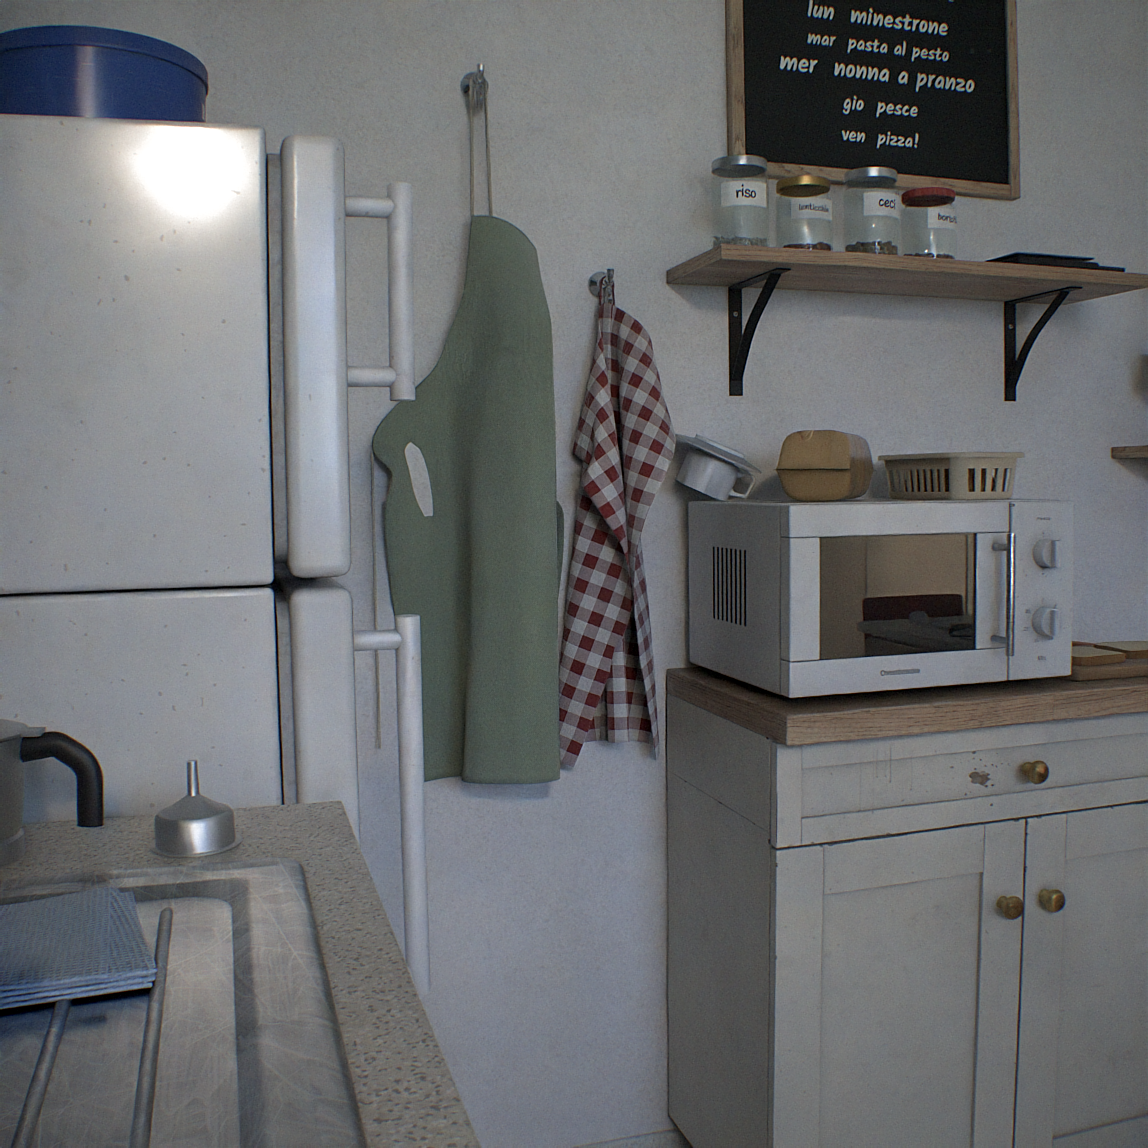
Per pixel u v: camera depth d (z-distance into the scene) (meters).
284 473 0.960
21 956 0.595
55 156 0.882
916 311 2.037
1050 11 2.086
